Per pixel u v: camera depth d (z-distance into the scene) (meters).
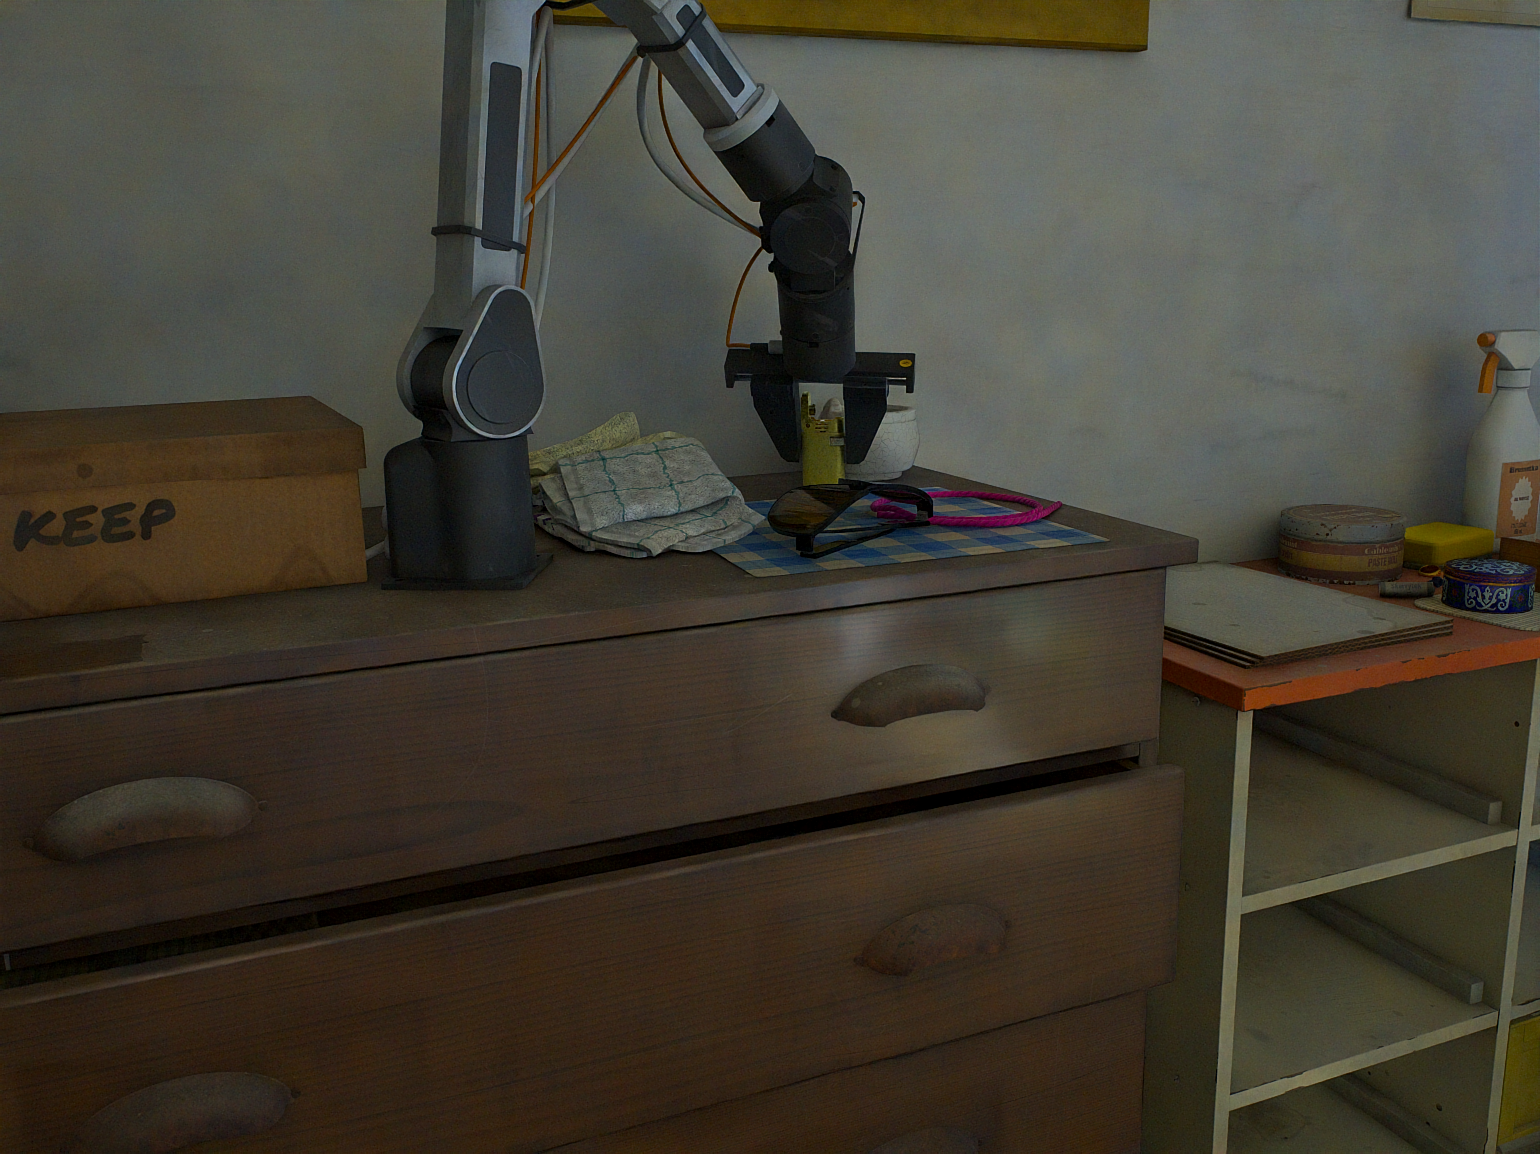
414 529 0.861
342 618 0.788
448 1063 0.781
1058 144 1.357
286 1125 0.750
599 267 1.201
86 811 0.695
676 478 0.997
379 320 1.137
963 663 0.902
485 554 0.858
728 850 0.840
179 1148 0.729
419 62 1.110
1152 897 0.969
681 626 0.819
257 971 0.727
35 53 1.005
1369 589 1.411
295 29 1.070
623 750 0.818
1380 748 1.436
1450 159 1.562
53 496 0.791
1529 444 1.548
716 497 0.977
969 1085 0.975
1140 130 1.392
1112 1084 1.030
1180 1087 1.245
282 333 1.109
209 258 1.077
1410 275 1.572
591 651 0.798
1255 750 1.509
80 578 0.807
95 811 0.694
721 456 1.281
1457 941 1.371
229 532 0.838
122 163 1.041
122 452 0.800
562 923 0.792
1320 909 1.517
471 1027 0.782
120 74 1.029
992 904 0.913
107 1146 0.695
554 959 0.794
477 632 0.771
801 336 1.043
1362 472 1.603
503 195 0.833
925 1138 0.961
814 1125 0.928
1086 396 1.429
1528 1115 1.396
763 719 0.851
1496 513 1.553
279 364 1.113
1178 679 1.174
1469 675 1.324
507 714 0.785
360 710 0.751
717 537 0.968
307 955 0.736
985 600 0.899
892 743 0.893
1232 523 1.540
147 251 1.059
